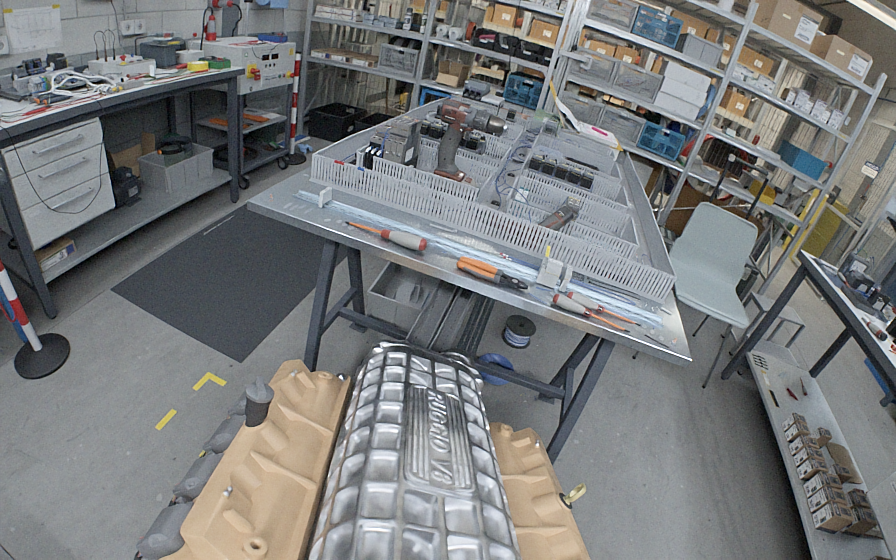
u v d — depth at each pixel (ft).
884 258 10.531
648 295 3.184
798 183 10.605
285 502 1.875
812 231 13.948
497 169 4.362
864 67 6.986
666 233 9.037
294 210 3.083
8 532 2.557
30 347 4.076
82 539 2.846
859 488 4.356
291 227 8.131
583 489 2.500
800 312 10.770
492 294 2.855
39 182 3.952
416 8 16.556
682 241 7.204
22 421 3.465
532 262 3.227
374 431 2.213
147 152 7.324
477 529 1.727
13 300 3.581
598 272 3.290
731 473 5.338
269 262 7.066
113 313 5.201
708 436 5.906
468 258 2.956
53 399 3.842
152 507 3.378
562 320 2.799
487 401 5.701
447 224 3.393
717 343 8.200
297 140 12.066
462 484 1.920
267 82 8.181
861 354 9.621
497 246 3.307
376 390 2.715
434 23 10.127
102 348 4.673
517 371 6.307
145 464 3.707
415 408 2.432
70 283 5.374
